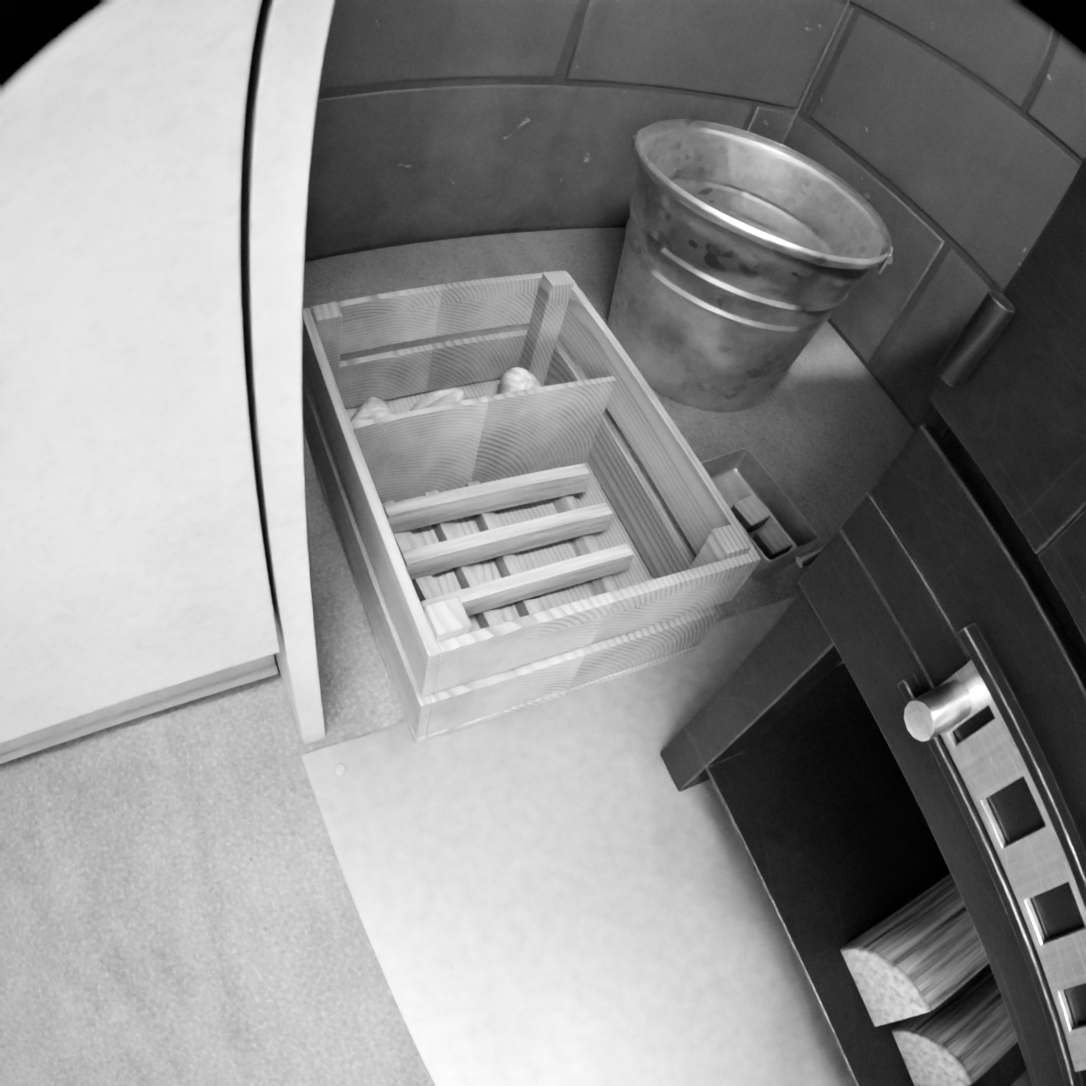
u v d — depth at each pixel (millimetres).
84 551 296
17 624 307
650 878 596
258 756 573
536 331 718
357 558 612
